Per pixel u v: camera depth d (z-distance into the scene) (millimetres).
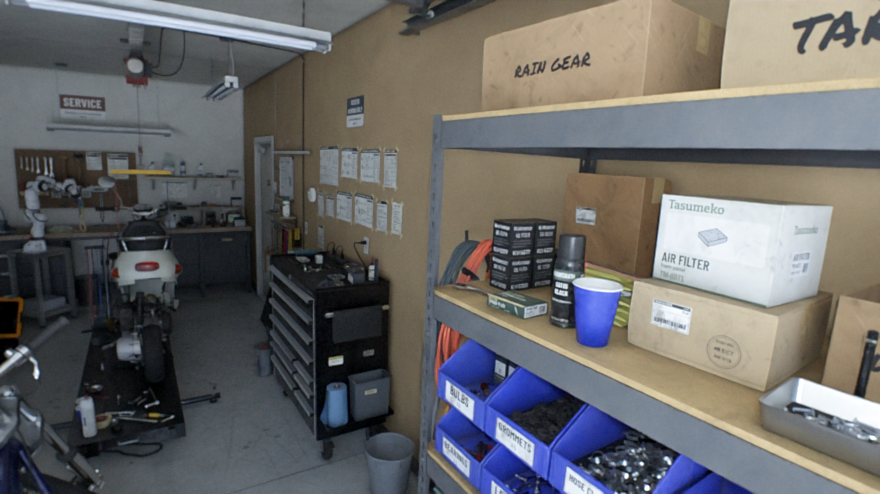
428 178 2453
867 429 609
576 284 897
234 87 3542
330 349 2718
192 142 6118
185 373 3872
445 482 1270
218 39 3680
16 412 1336
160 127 5883
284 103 4660
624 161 1469
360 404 2740
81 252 5632
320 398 2735
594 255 1377
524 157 1845
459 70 2170
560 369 892
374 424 2979
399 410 2897
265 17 3056
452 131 1146
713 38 944
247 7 2856
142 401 3009
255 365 4108
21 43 3916
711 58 951
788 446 582
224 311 5484
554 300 1011
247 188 6441
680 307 836
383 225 2926
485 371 1397
